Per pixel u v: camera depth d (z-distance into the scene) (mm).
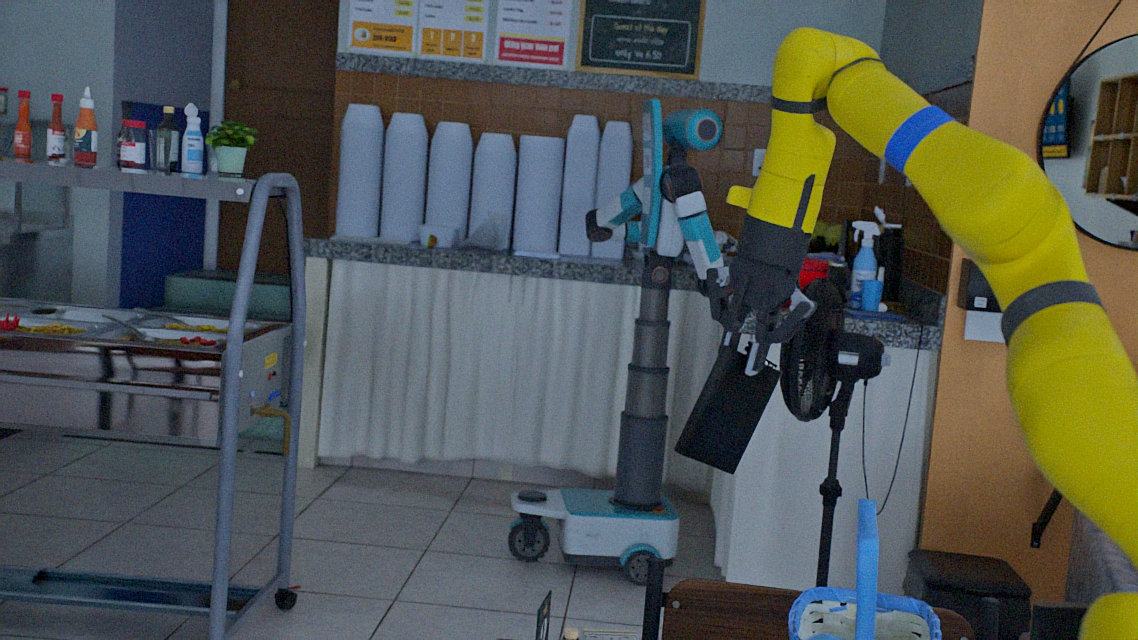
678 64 5789
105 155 6034
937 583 3650
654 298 4365
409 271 5451
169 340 3407
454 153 5717
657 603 1724
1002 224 1112
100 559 4192
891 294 4452
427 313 5417
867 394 4021
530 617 3944
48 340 3219
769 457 4051
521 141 5730
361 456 5606
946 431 3959
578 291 5365
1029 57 3828
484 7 5836
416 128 5745
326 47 7113
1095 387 986
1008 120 3851
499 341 5434
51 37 5995
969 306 3795
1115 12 3799
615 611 4058
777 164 1405
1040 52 3825
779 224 1408
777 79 1398
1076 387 991
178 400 3209
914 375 3933
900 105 1251
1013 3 3816
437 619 3867
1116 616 873
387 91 5904
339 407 5493
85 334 3313
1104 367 998
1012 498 3965
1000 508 3971
